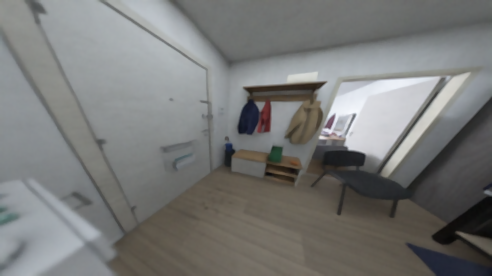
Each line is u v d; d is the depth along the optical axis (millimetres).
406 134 1298
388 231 845
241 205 1041
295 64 1233
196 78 1021
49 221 225
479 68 839
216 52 1194
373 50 999
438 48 877
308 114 1323
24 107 375
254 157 1519
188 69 924
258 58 1340
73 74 446
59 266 169
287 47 1131
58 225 218
